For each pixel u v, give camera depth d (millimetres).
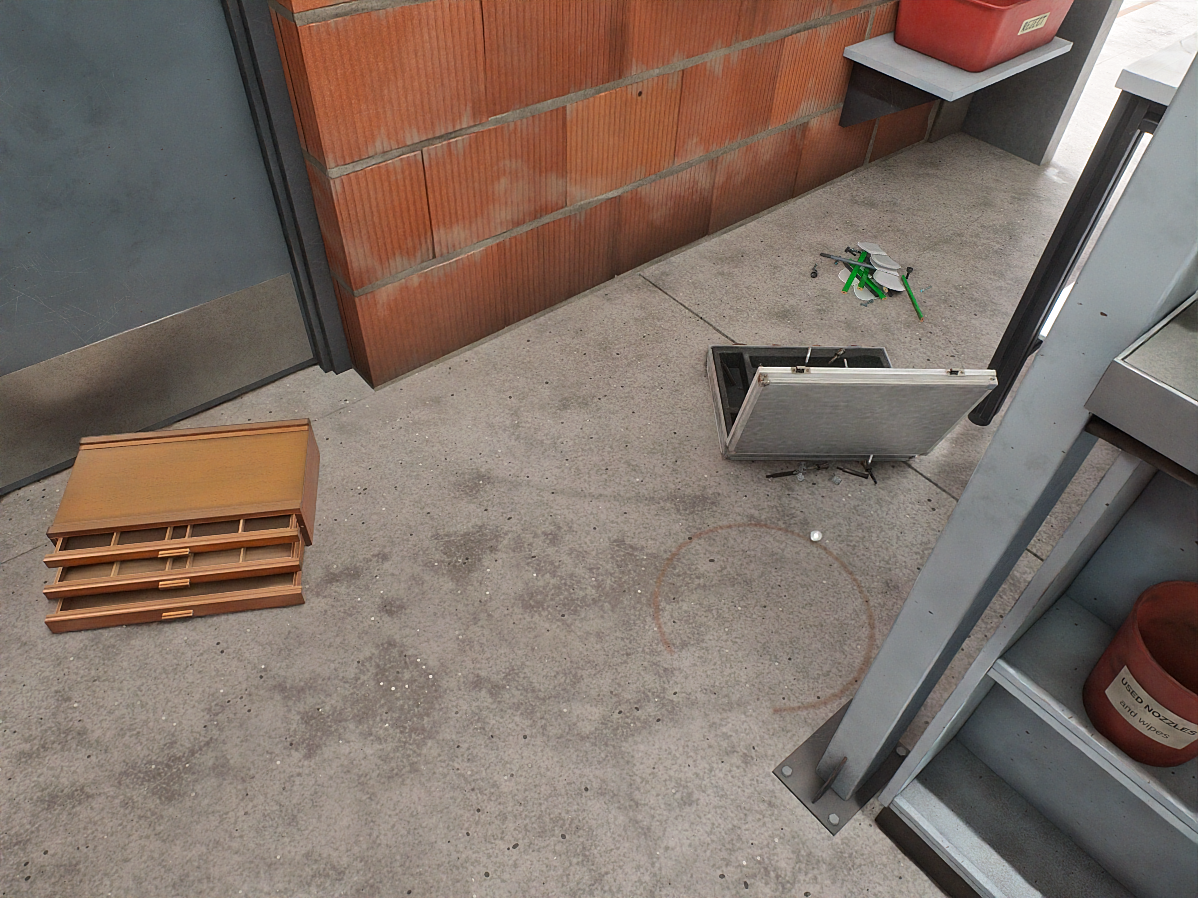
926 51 2134
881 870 1169
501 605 1442
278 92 1399
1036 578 768
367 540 1526
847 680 1371
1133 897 1057
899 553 1557
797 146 2284
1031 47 2179
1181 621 812
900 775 1079
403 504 1588
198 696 1304
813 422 1516
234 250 1564
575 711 1314
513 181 1707
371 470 1644
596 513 1593
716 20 1814
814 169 2400
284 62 1366
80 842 1151
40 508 1545
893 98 2180
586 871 1152
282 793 1208
